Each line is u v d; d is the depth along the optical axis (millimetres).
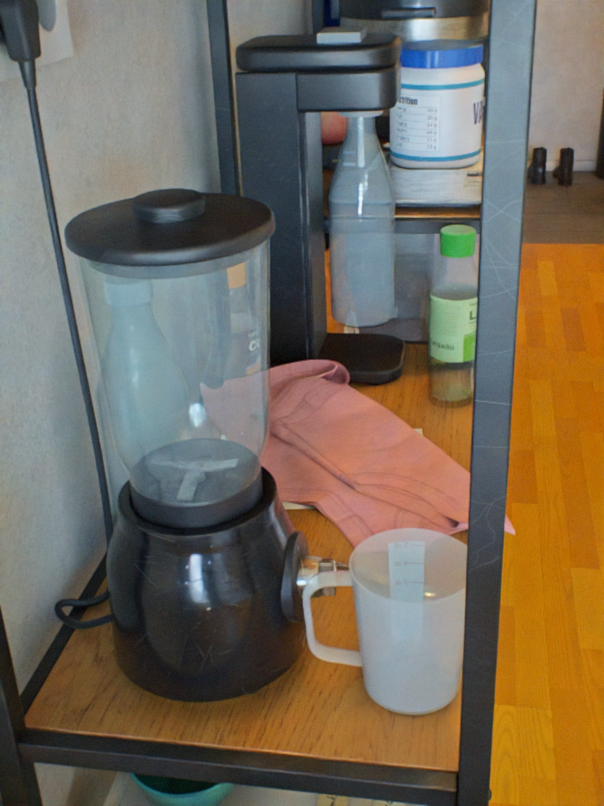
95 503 994
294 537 786
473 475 582
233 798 904
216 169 1388
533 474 2737
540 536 2470
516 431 2962
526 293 3994
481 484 584
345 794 720
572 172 5437
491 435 568
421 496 1036
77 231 661
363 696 784
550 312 3800
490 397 558
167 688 769
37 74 829
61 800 943
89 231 659
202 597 733
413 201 1351
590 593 2261
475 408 563
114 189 1010
